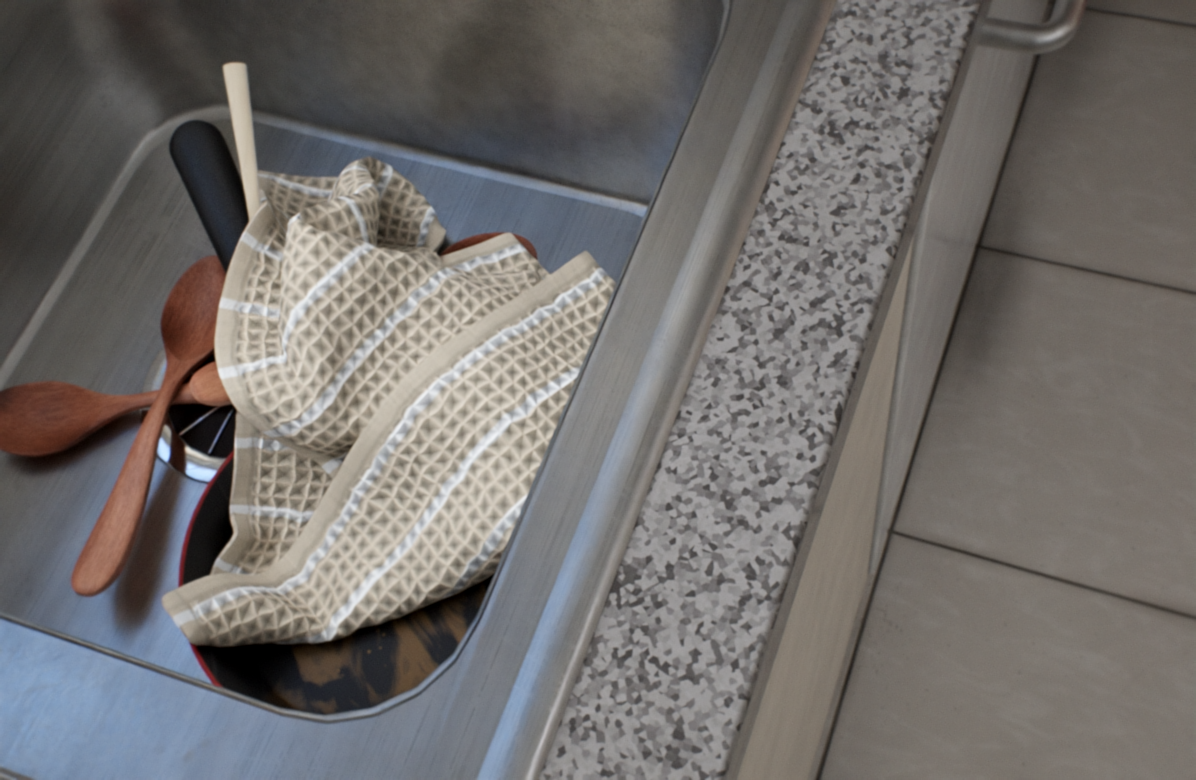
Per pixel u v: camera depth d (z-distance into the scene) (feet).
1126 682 4.470
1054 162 5.377
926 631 4.615
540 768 1.534
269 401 2.243
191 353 2.552
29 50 2.511
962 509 4.791
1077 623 4.571
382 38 2.504
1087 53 5.587
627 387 1.729
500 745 1.542
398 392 2.229
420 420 2.223
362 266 2.277
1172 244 5.158
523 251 2.544
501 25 2.365
